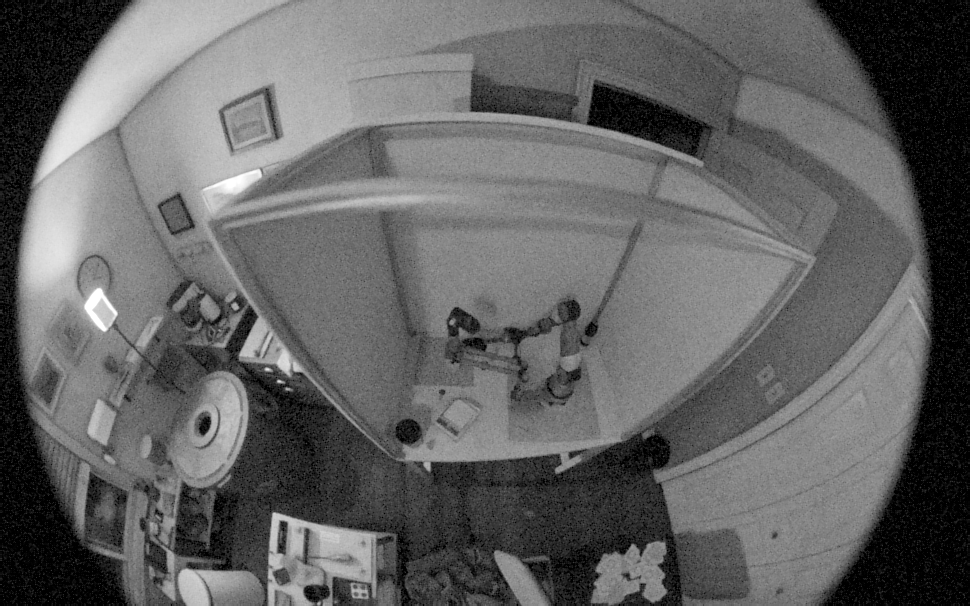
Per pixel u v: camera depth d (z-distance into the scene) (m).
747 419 0.802
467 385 1.066
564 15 0.552
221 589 0.420
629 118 2.459
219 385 0.988
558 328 1.281
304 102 0.729
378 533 1.089
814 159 0.334
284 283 0.314
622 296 1.001
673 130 1.402
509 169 0.712
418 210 0.799
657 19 0.475
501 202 0.187
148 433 0.719
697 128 1.161
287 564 0.565
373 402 0.684
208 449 0.741
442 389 1.047
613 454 1.625
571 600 0.911
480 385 1.068
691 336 0.613
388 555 1.003
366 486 1.447
